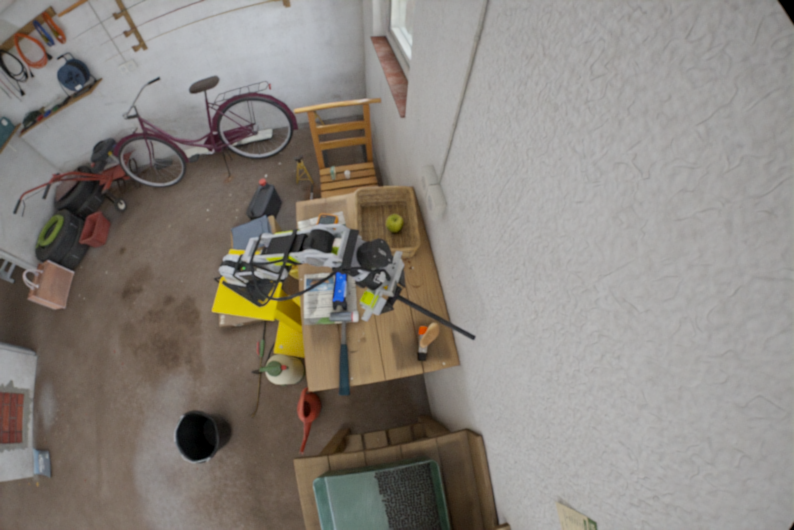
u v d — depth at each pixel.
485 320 0.663
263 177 2.360
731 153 0.109
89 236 2.004
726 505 0.099
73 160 2.012
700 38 0.098
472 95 0.507
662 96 0.152
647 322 0.217
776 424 0.079
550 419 0.407
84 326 1.761
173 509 1.286
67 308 1.815
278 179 2.347
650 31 0.136
